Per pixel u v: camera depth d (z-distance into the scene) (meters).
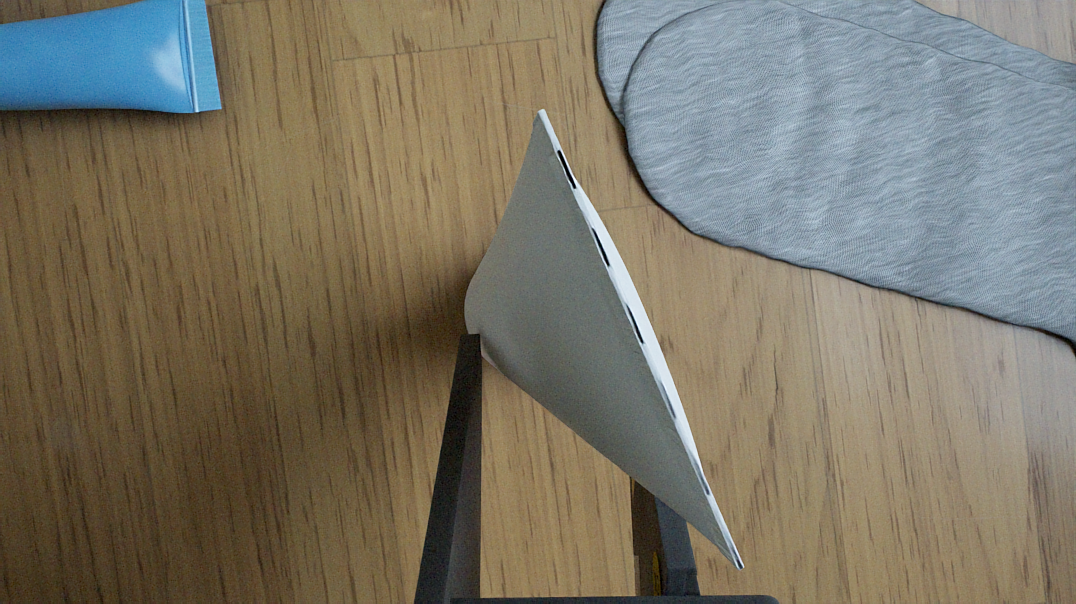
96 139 0.242
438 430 0.252
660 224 0.258
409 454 0.252
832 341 0.264
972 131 0.263
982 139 0.263
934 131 0.262
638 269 0.258
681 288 0.259
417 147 0.251
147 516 0.244
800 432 0.264
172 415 0.245
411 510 0.252
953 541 0.269
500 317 0.148
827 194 0.259
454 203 0.252
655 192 0.256
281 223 0.247
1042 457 0.272
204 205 0.245
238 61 0.245
